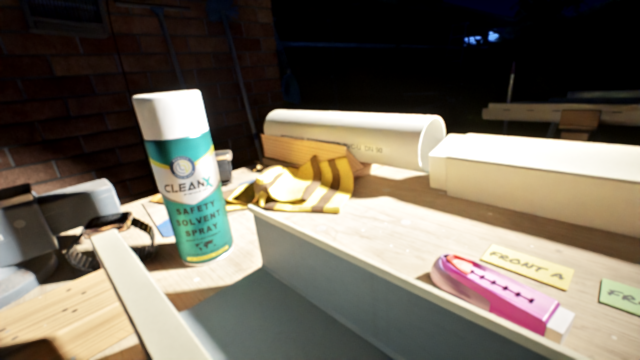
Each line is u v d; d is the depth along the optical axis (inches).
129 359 8.67
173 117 10.60
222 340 8.21
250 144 77.83
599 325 8.45
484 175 15.28
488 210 15.41
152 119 10.49
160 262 13.35
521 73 150.29
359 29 235.17
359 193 18.94
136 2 54.50
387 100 267.94
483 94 142.80
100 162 55.30
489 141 16.59
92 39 51.14
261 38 74.58
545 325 7.78
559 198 13.39
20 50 45.33
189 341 4.04
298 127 23.79
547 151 14.40
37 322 8.52
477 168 15.34
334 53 240.54
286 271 10.11
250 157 78.71
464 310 5.33
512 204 15.05
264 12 73.53
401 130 17.48
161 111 10.41
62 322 8.44
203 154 11.65
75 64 50.16
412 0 232.16
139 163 60.00
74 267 13.54
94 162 54.63
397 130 17.66
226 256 13.37
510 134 145.84
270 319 8.78
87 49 50.89
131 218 13.02
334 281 8.23
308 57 192.21
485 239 12.95
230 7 61.00
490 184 15.31
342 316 8.50
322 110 210.64
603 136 114.07
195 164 11.43
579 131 48.67
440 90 339.69
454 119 226.60
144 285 5.27
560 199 13.38
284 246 9.65
